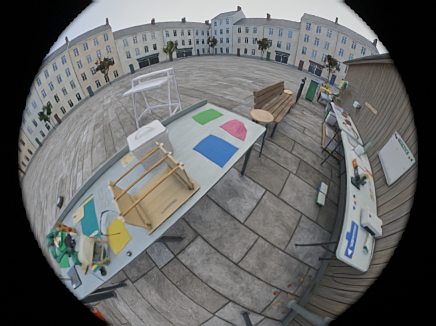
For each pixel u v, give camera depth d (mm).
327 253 687
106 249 318
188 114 1078
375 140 621
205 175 654
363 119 992
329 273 420
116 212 459
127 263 306
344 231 372
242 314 414
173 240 818
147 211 495
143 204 517
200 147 789
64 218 309
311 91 3269
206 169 679
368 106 801
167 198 548
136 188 589
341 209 965
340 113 1533
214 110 1109
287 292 527
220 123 964
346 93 1910
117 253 325
